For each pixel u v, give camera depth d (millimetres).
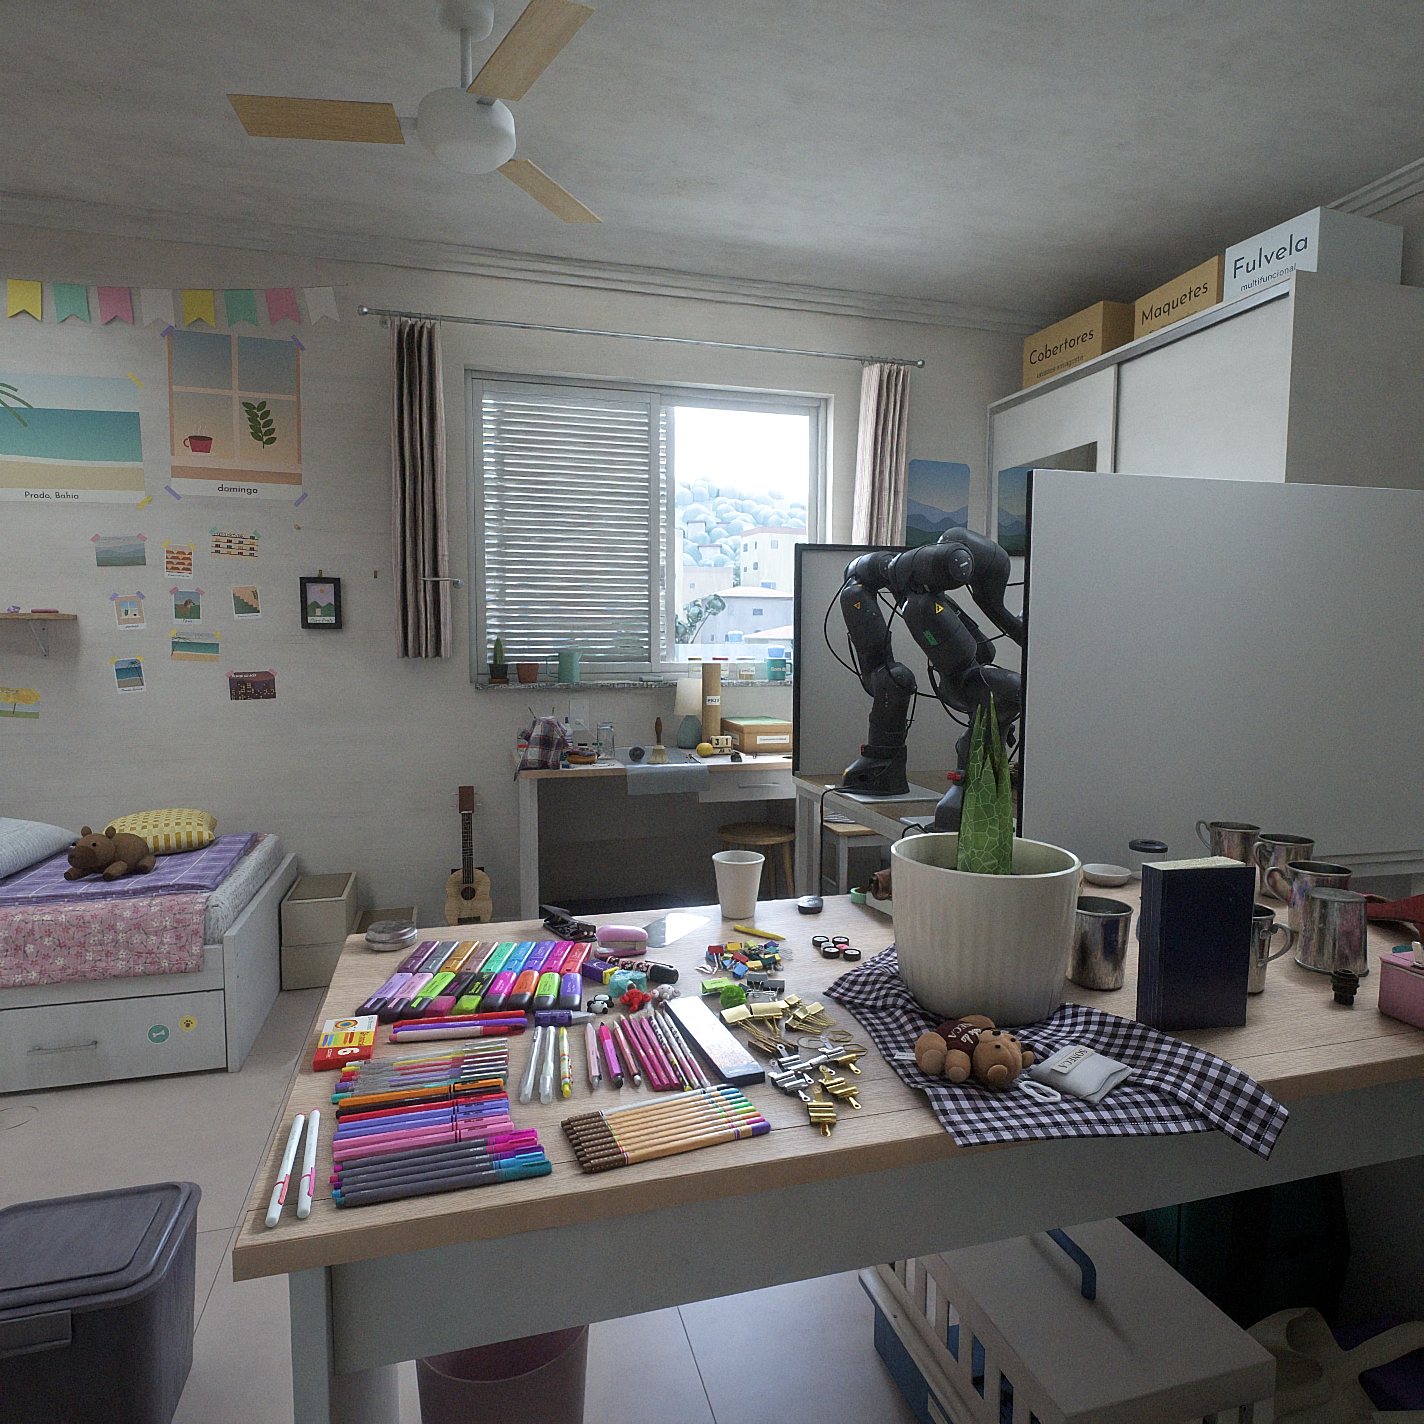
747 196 2880
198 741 3193
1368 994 1059
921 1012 963
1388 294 2568
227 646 3195
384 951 1196
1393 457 2619
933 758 3178
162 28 2095
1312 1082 868
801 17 2052
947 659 2066
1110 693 1763
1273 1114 805
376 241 3174
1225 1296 1357
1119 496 1733
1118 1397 1025
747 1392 1387
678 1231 750
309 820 3313
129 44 2152
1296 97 2349
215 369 3118
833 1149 734
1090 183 2793
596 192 2857
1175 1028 956
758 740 3378
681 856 3714
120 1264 1251
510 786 3502
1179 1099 813
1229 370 2736
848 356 3619
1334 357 2533
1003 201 2909
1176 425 2941
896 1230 807
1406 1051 912
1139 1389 1036
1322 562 1862
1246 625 1828
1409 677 1942
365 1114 770
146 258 3038
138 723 3138
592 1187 682
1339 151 2607
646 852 3672
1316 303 2501
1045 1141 788
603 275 3411
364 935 1261
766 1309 1559
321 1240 627
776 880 3636
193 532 3139
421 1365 1124
